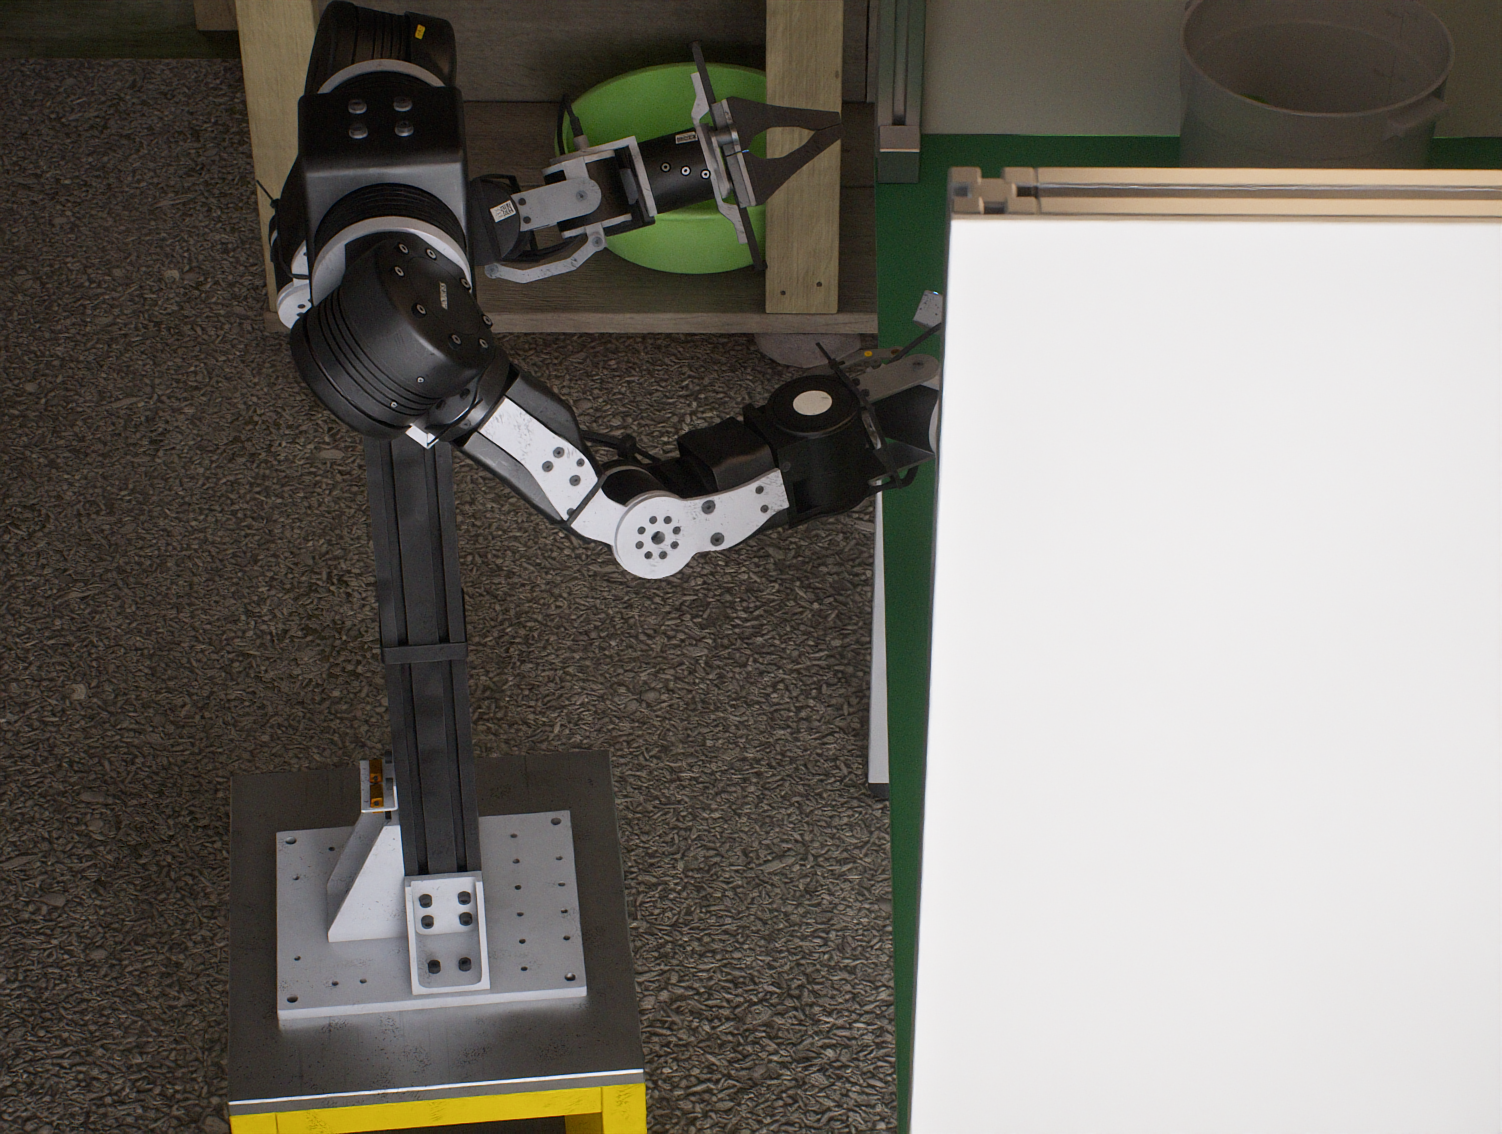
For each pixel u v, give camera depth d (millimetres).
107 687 3723
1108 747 1830
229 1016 2732
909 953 2356
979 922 1918
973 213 1618
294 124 3931
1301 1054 1985
